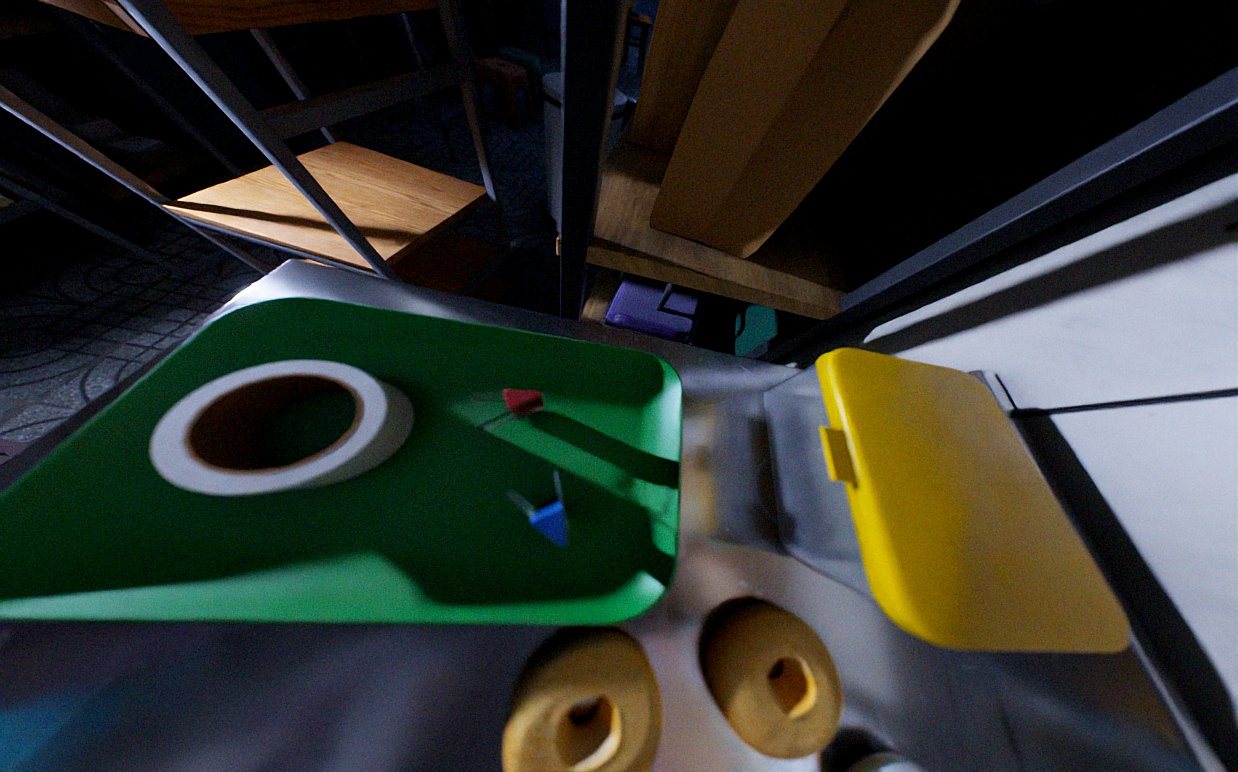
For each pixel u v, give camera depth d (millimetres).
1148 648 106
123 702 83
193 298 891
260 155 1257
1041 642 86
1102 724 106
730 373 193
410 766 88
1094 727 107
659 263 236
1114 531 123
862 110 154
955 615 85
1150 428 123
